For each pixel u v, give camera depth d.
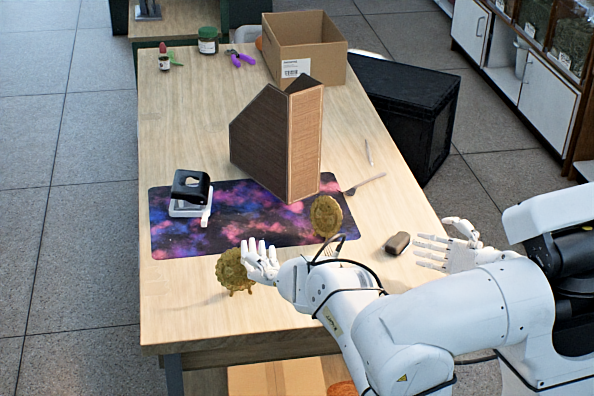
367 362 0.902
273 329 1.524
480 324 0.869
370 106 2.345
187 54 2.666
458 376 2.573
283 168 1.840
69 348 2.666
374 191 1.947
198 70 2.555
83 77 4.521
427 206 1.893
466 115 4.159
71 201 3.429
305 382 2.016
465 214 3.371
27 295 2.896
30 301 2.867
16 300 2.872
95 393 2.497
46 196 3.461
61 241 3.180
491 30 4.536
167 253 1.723
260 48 2.674
